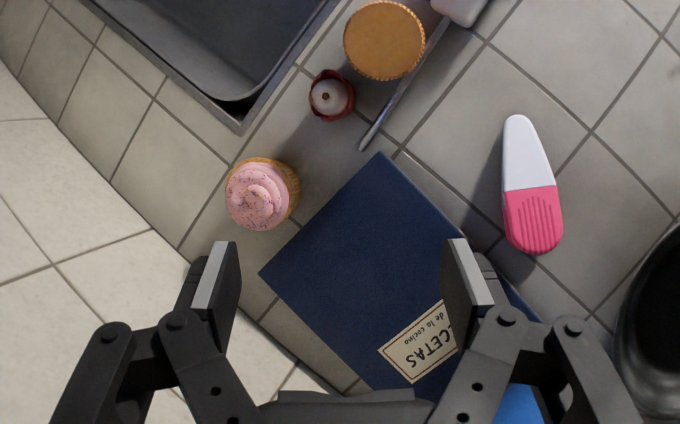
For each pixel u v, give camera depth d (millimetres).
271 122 381
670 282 305
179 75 396
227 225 411
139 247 399
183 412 284
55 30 432
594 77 302
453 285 139
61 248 327
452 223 347
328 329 382
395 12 281
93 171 441
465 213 350
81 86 433
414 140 351
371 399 93
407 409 89
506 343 104
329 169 374
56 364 244
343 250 365
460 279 131
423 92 342
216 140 398
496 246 348
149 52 401
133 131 422
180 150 410
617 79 297
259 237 404
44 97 452
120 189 439
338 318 378
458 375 90
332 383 412
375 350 374
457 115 338
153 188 427
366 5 282
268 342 412
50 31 435
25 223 316
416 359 365
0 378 204
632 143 302
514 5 309
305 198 385
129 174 433
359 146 352
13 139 381
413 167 355
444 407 83
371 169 347
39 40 442
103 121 431
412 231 347
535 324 115
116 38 410
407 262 352
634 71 291
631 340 319
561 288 338
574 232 328
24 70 457
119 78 417
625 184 309
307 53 361
